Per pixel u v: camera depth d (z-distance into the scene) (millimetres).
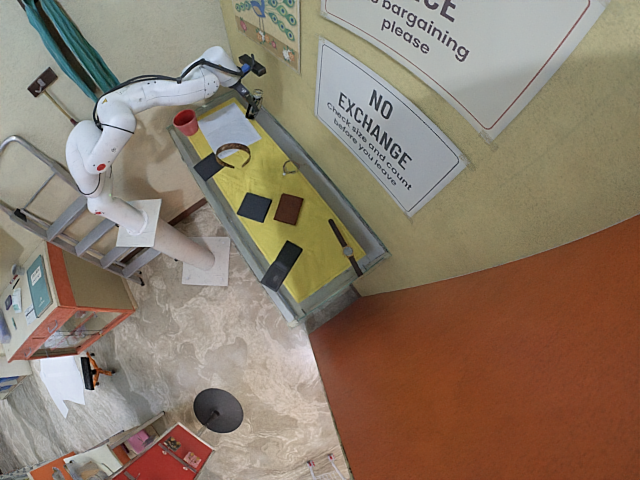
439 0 198
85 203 944
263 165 989
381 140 551
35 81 420
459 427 159
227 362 1641
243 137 1029
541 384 121
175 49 768
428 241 632
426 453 156
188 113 992
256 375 1617
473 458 112
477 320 320
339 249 893
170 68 837
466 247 499
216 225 1924
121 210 794
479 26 184
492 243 414
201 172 968
